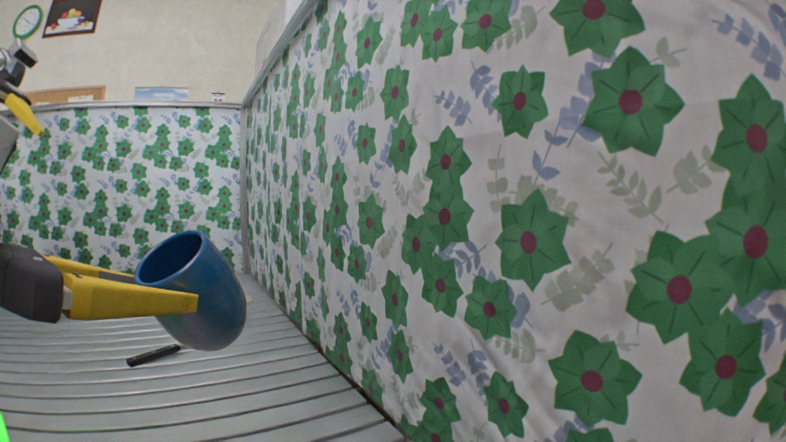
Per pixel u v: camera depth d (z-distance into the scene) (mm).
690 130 122
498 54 227
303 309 660
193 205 1134
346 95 447
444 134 283
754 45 74
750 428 78
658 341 141
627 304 159
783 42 53
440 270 297
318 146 563
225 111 1160
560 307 193
